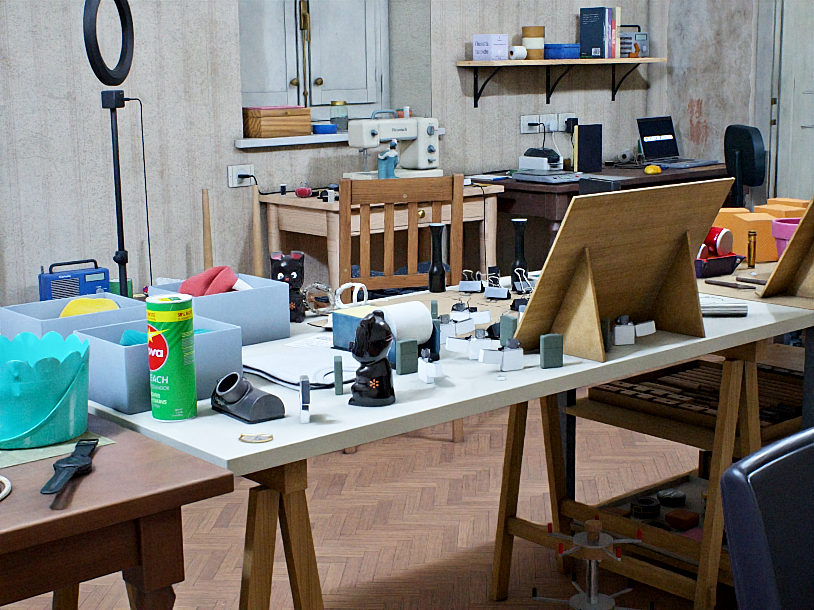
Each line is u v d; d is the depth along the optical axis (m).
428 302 2.751
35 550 1.544
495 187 5.328
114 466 1.675
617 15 6.147
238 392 1.875
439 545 3.410
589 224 2.168
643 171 5.919
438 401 1.968
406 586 3.148
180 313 1.851
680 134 6.547
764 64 6.104
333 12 5.621
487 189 5.299
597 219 2.174
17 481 1.621
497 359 2.136
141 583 1.646
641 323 2.344
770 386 3.320
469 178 5.706
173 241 4.936
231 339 2.018
